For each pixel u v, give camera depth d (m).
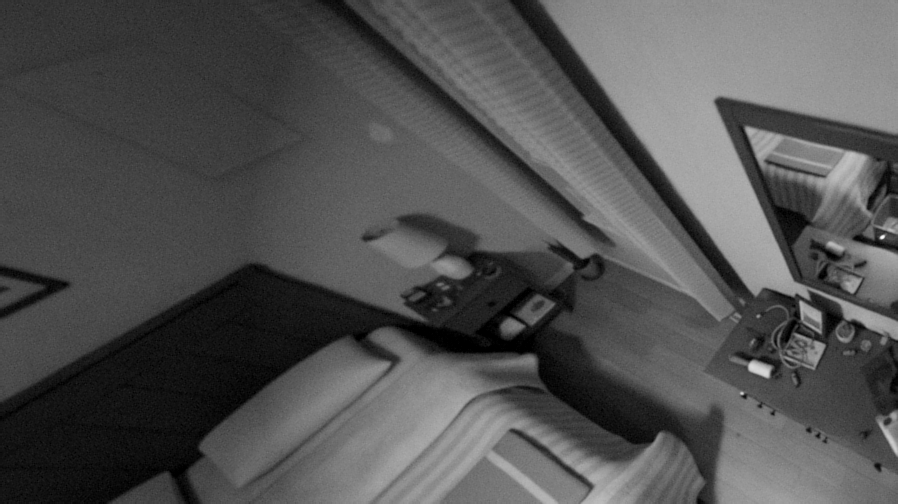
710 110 0.781
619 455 1.539
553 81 0.791
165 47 1.247
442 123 1.376
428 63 1.318
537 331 2.510
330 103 1.583
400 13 0.653
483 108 1.455
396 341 1.832
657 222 1.215
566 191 1.895
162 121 1.281
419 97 1.306
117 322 1.322
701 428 2.056
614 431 2.073
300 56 1.483
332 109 1.593
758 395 1.351
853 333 1.414
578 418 1.754
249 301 1.529
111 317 1.310
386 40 1.241
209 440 1.457
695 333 2.430
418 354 1.781
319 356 1.655
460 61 0.737
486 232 2.242
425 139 1.398
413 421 1.513
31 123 1.111
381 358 1.703
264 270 1.568
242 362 1.566
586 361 2.350
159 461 1.463
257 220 1.514
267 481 1.458
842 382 1.363
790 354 1.440
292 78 1.482
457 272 2.025
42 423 1.238
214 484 1.463
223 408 1.560
